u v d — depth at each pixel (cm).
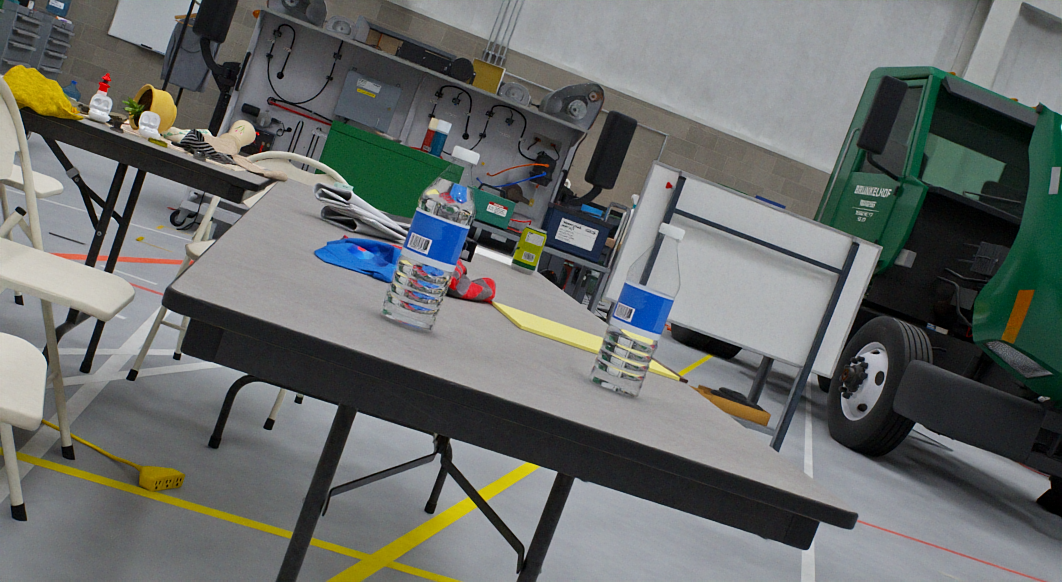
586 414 128.3
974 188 1589.0
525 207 810.2
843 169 1055.3
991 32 1514.3
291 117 778.6
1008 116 945.9
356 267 182.7
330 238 217.3
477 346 149.1
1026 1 1538.0
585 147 1480.9
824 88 1532.0
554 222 607.6
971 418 759.4
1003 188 1084.5
